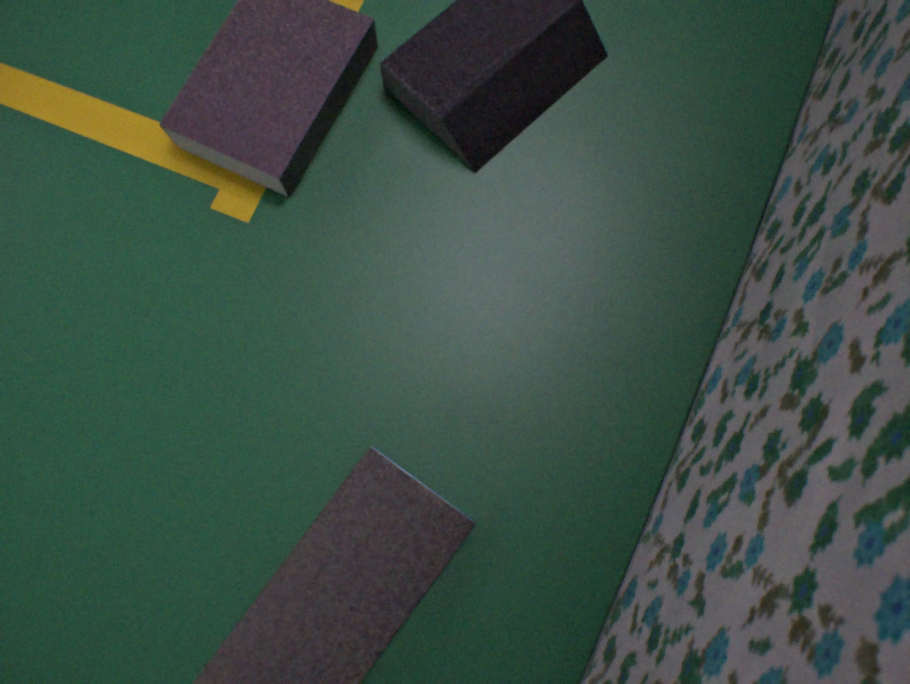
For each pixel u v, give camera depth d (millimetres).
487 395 350
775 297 299
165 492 341
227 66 352
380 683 326
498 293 359
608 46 383
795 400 237
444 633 330
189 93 349
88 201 367
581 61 375
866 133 271
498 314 357
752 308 323
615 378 351
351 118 375
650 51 383
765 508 225
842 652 154
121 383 350
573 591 334
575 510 340
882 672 138
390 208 366
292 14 357
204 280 359
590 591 334
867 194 248
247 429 346
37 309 357
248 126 346
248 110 348
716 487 273
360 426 347
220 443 345
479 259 362
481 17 358
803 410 228
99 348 353
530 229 365
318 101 348
